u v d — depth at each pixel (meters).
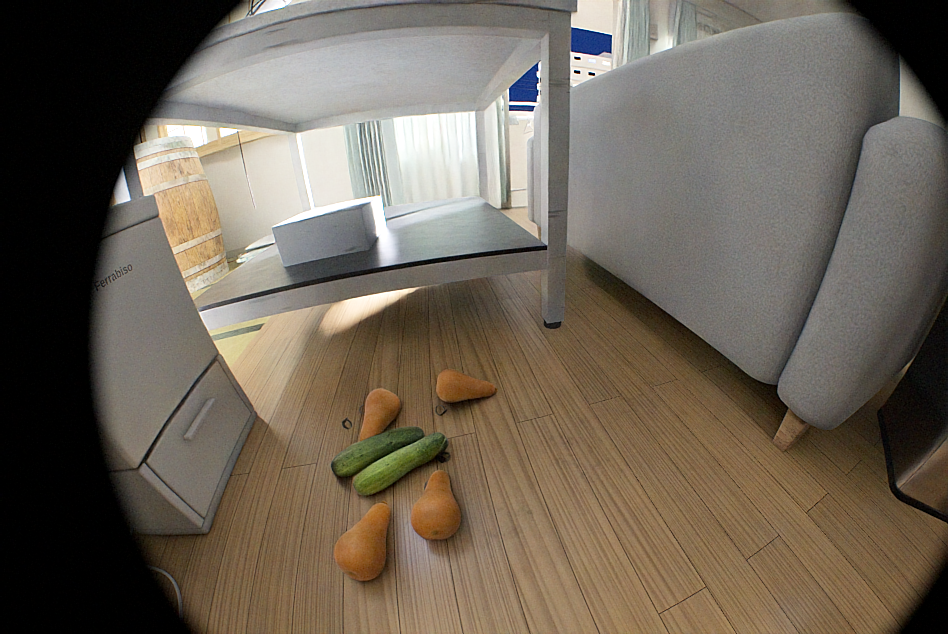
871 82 0.197
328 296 0.598
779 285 0.398
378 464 0.421
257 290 0.538
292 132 1.070
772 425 0.536
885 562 0.269
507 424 0.560
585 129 0.831
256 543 0.319
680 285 0.617
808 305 0.373
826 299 0.332
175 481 0.272
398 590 0.308
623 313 0.932
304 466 0.449
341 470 0.424
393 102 1.127
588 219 0.947
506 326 0.863
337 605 0.278
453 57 0.678
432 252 0.683
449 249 0.699
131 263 0.235
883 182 0.222
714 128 0.430
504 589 0.322
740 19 2.080
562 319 0.844
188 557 0.262
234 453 0.430
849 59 0.198
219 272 1.432
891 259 0.237
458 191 2.330
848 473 0.417
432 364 0.712
